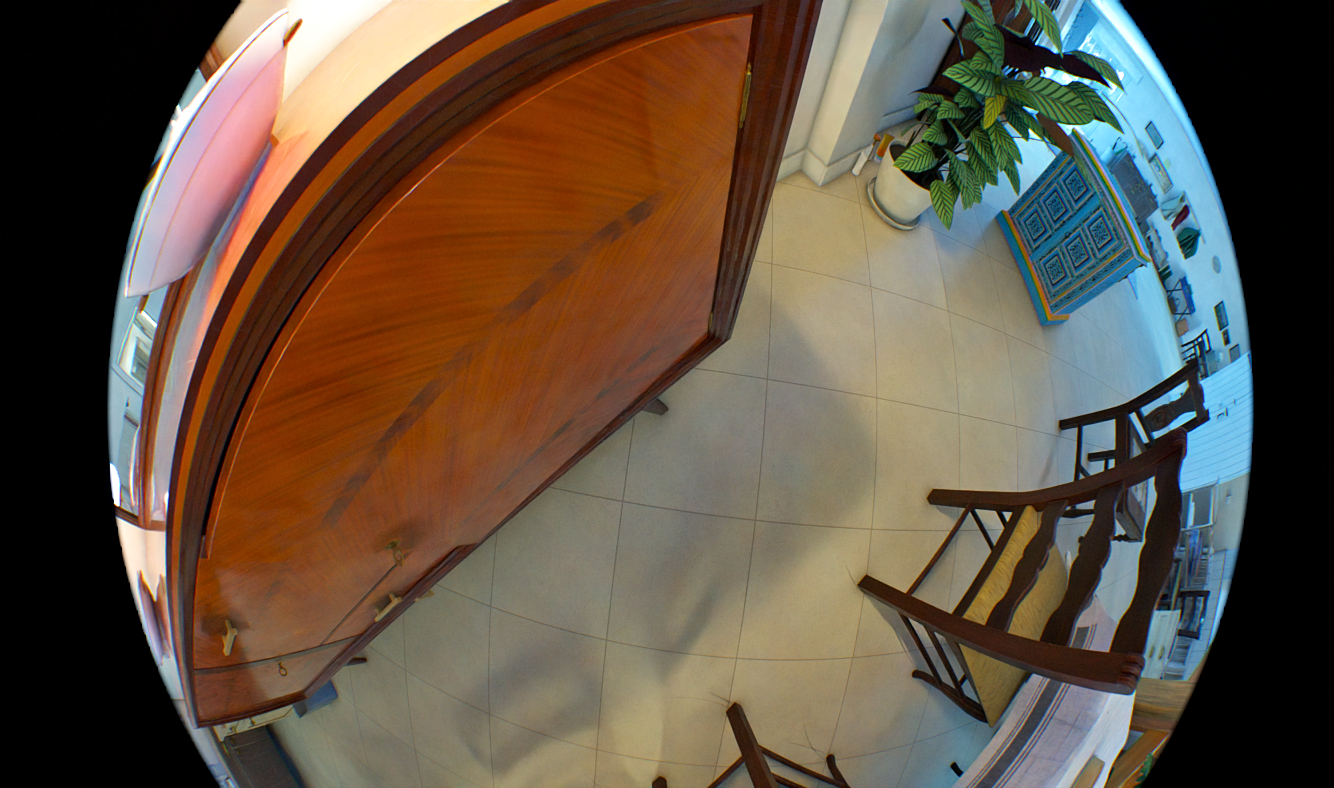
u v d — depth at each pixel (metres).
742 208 0.406
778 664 0.936
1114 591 0.844
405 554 0.498
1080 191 0.693
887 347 1.148
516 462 0.526
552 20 0.108
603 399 0.603
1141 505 0.522
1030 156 1.560
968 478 1.046
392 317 0.186
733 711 0.875
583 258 0.300
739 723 0.809
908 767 0.801
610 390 0.595
